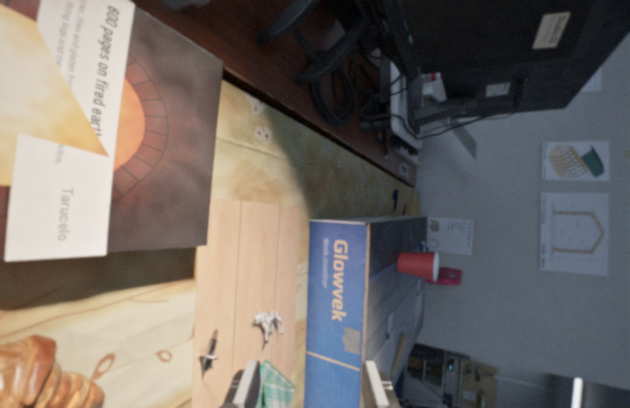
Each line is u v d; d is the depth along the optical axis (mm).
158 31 252
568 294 1374
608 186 1318
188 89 283
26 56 172
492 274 1558
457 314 1634
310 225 594
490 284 1559
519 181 1519
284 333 526
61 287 232
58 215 192
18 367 177
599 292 1309
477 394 4714
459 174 1680
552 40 410
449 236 1685
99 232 216
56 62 187
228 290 402
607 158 1324
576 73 693
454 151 1702
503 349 1502
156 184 257
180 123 277
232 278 409
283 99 490
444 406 3152
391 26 439
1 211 165
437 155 1751
